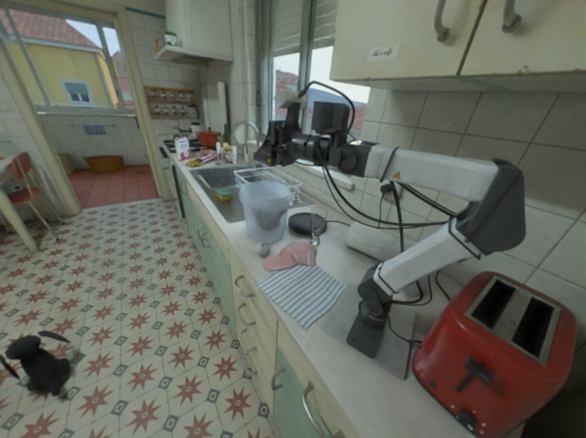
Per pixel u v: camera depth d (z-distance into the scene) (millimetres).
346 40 551
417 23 417
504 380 322
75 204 2570
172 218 2684
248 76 1675
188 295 1684
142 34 2271
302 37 1200
